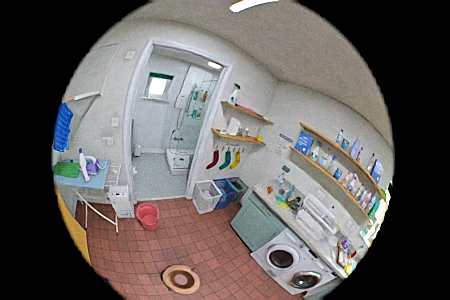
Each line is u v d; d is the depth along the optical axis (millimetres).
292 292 420
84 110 356
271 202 1032
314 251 553
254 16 288
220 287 661
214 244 1252
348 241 376
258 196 1208
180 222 1389
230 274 866
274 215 1024
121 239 690
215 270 888
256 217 1212
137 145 2137
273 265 837
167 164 2447
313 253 547
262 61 1082
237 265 1011
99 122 570
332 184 921
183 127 2725
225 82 1119
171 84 2042
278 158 1609
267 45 665
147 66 1422
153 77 1718
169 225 1269
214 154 1596
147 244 865
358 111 500
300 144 1182
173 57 1606
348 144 671
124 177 1020
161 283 481
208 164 1683
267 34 482
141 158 2218
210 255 1079
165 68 1683
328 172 893
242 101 1403
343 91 520
